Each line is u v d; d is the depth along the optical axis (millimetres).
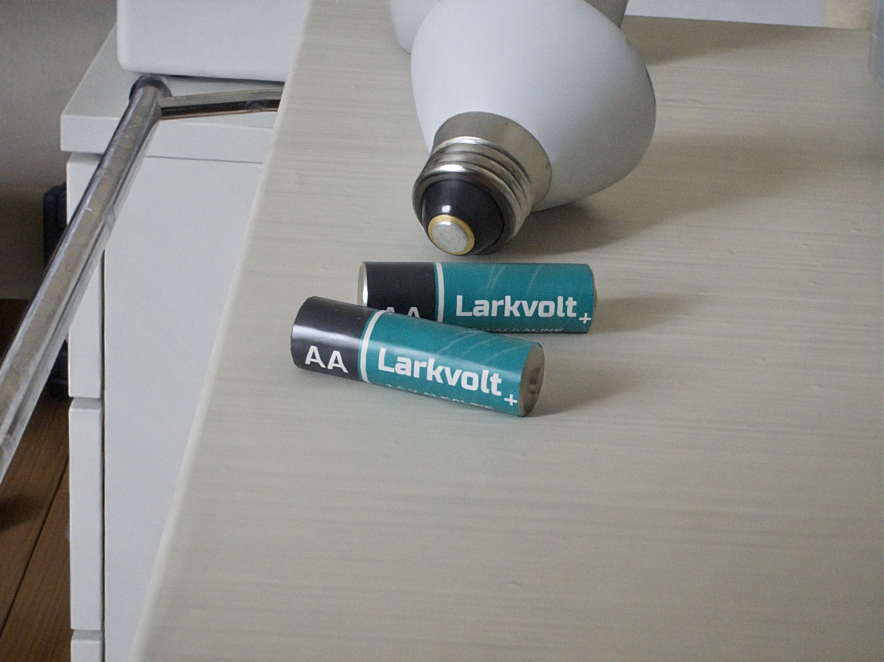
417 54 510
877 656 335
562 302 442
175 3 1000
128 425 1028
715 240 510
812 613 346
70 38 2306
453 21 497
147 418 1026
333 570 349
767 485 389
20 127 2346
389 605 340
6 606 1769
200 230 989
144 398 1022
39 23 2300
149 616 333
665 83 635
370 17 686
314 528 362
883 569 362
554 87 485
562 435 403
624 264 491
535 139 484
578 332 450
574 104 487
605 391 423
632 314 462
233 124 968
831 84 646
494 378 404
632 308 466
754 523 375
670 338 451
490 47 488
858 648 337
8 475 1988
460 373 406
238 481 377
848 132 600
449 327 412
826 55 678
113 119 966
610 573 354
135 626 1071
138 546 1054
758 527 373
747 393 427
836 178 560
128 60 1011
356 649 327
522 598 345
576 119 487
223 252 993
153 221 987
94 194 596
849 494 388
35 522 1907
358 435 397
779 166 567
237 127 967
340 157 550
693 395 424
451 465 388
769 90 635
